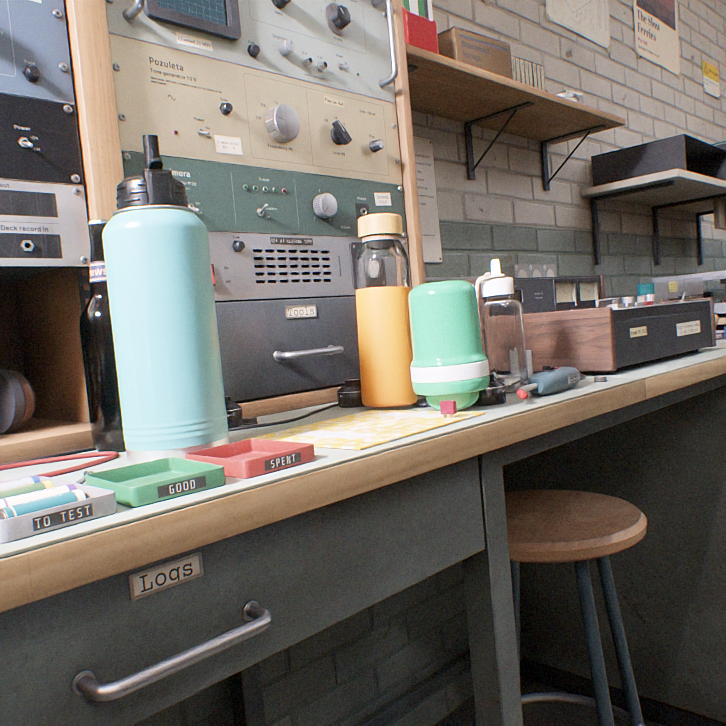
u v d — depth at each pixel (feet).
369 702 4.783
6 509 1.333
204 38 2.824
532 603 5.661
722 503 4.532
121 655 1.475
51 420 2.869
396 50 3.615
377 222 2.709
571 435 2.994
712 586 4.631
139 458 1.957
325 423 2.485
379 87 3.558
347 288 3.359
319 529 1.878
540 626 5.629
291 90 3.143
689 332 4.033
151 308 1.912
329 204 3.210
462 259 5.662
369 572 2.009
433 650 5.265
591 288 4.745
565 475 5.328
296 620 1.813
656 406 3.637
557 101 5.341
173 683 1.559
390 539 2.075
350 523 1.960
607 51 7.608
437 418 2.365
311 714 4.404
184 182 2.741
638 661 5.059
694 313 4.101
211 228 2.823
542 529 3.503
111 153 2.483
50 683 1.371
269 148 3.045
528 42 6.473
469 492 2.359
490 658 2.530
